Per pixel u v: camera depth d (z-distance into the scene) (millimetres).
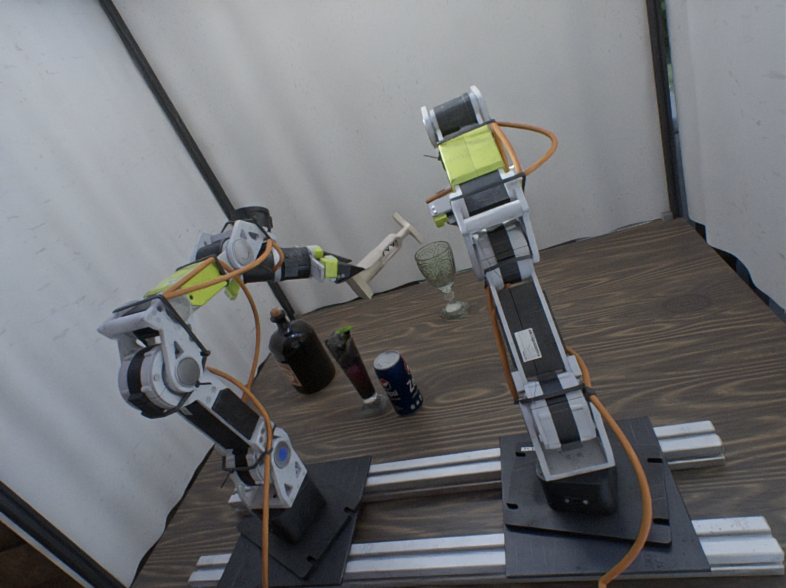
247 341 1264
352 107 1119
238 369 1213
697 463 594
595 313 928
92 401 827
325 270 723
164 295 521
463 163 568
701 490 575
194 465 1004
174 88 1158
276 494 675
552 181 1135
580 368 539
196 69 1133
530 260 550
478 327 1041
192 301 575
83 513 770
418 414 880
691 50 820
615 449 603
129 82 1100
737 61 698
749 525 490
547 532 555
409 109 1098
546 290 1060
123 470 855
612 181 1113
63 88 926
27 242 796
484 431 784
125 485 839
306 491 682
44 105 886
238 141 1212
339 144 1176
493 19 976
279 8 1035
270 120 1173
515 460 646
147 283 1008
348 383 1054
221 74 1125
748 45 650
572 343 881
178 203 1144
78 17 1007
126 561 813
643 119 1026
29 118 855
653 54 949
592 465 523
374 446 854
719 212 907
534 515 570
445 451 780
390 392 859
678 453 590
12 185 795
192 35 1091
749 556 471
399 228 1272
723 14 713
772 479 556
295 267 747
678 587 503
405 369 852
